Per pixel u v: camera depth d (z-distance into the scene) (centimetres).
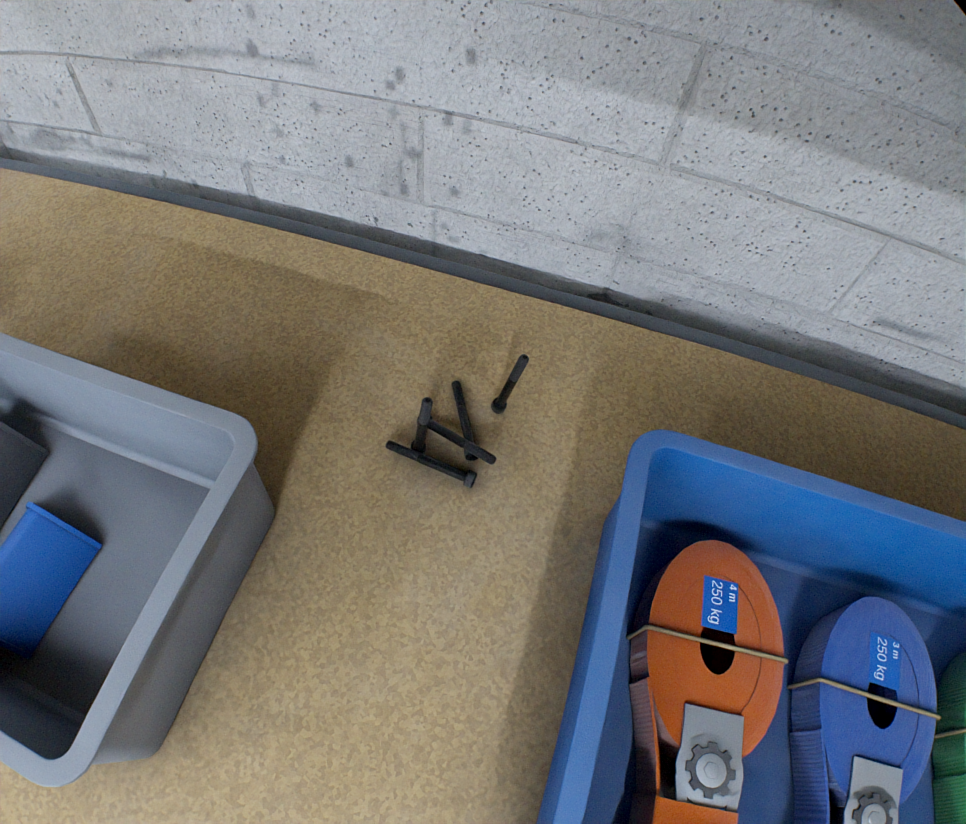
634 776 32.6
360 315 52.2
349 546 40.7
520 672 36.7
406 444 45.3
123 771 32.0
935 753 32.5
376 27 45.5
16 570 33.8
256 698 35.0
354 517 41.8
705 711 31.2
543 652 37.5
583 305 56.6
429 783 33.0
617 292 61.6
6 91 63.0
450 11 42.6
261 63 51.4
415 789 32.8
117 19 50.9
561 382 49.3
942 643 37.1
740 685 32.3
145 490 40.8
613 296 62.3
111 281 53.2
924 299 48.9
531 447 45.7
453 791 32.9
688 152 46.2
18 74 60.1
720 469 33.8
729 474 33.9
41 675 33.5
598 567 38.5
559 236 58.1
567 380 49.4
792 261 51.2
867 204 44.0
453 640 37.6
